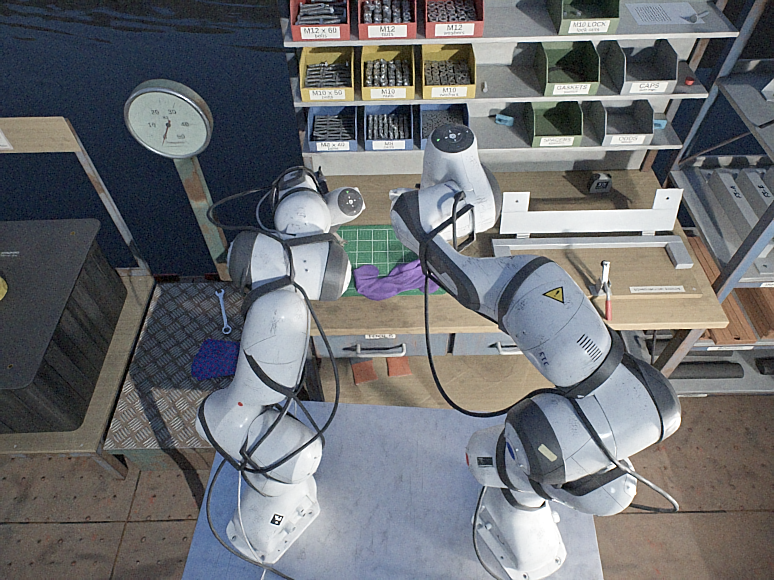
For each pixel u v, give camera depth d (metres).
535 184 1.951
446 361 2.226
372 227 1.822
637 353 2.338
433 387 2.152
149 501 2.106
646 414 0.642
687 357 2.322
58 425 1.928
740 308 2.028
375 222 1.842
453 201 0.853
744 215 1.732
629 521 2.029
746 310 2.014
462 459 1.316
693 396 2.248
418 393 2.136
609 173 1.982
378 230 1.813
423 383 2.164
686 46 1.631
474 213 0.853
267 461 0.948
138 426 1.983
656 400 0.644
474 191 0.857
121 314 2.308
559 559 1.167
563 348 0.629
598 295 1.604
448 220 0.830
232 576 1.164
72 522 2.061
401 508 1.246
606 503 0.689
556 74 1.629
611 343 0.642
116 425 1.987
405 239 0.867
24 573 1.953
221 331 2.243
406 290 1.649
